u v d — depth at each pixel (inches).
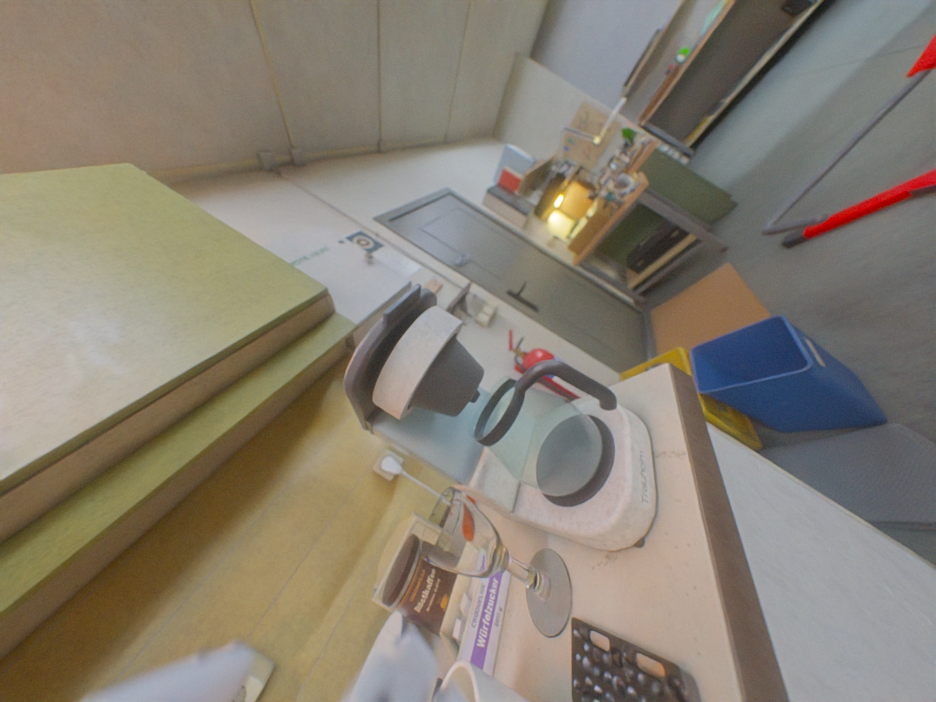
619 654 6.20
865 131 27.56
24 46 22.38
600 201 66.34
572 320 53.28
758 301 39.23
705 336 44.73
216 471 19.88
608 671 5.99
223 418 15.09
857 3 61.07
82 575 14.45
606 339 53.85
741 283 44.04
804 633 6.39
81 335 12.36
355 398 8.52
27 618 12.96
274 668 15.71
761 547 7.51
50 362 11.40
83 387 11.32
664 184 61.23
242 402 15.90
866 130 27.52
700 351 32.92
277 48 37.29
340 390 27.00
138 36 26.94
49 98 24.63
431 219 56.26
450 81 75.87
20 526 10.42
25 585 9.83
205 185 37.37
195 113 33.71
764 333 27.66
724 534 6.24
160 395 12.61
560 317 52.23
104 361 12.11
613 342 54.19
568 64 110.98
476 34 74.31
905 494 19.32
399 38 53.51
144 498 12.27
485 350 38.74
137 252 15.72
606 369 47.41
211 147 37.01
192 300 15.26
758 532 7.82
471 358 9.89
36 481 10.04
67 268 13.81
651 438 9.00
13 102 23.28
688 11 89.27
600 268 76.44
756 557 7.23
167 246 16.68
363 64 49.86
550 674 7.47
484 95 98.38
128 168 19.18
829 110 49.39
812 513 9.35
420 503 23.67
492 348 39.55
